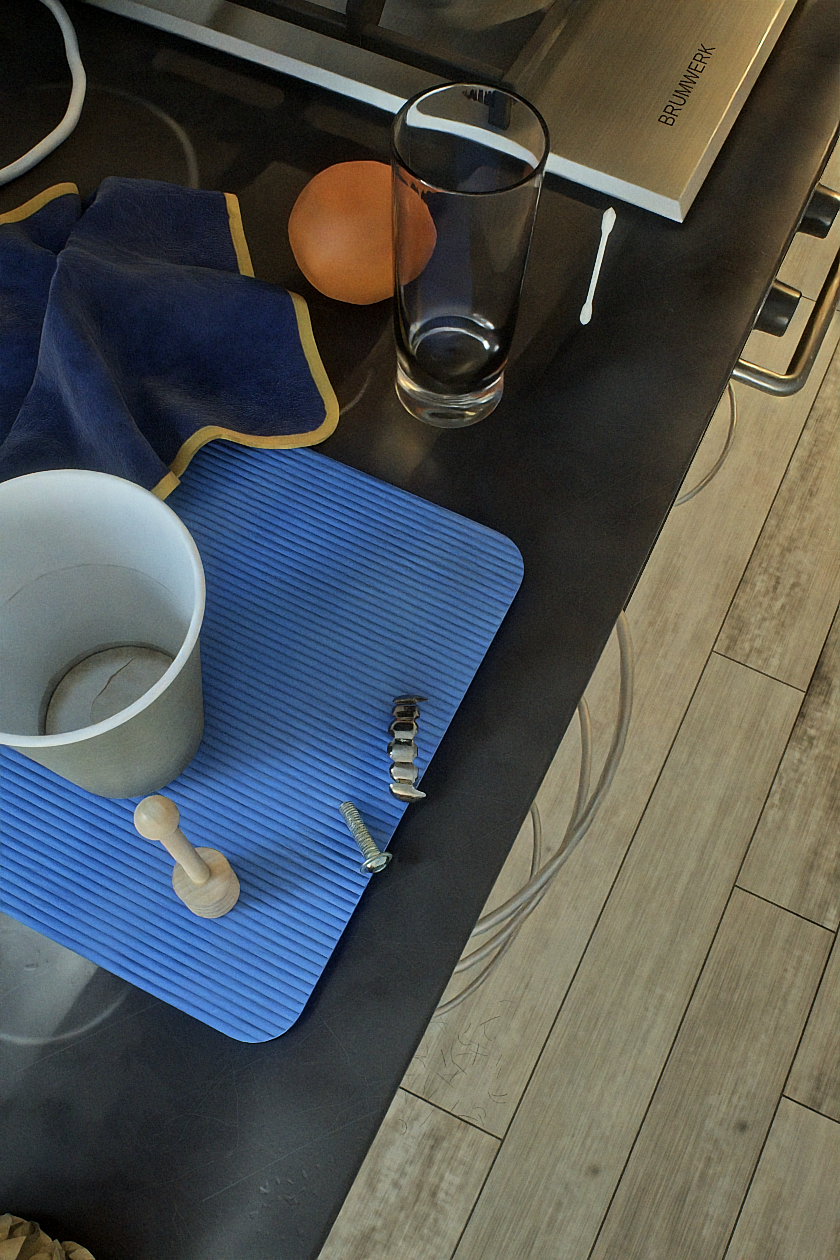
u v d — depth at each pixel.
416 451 0.490
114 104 0.571
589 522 0.478
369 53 0.580
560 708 0.444
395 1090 0.386
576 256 0.538
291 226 0.494
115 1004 0.394
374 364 0.508
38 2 0.603
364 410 0.498
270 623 0.451
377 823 0.419
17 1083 0.382
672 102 0.571
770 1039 1.270
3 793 0.419
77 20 0.597
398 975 0.401
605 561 0.471
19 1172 0.371
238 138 0.563
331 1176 0.373
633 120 0.565
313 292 0.524
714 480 1.571
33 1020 0.391
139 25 0.596
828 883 1.345
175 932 0.401
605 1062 1.256
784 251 0.545
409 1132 1.221
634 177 0.549
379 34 0.550
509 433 0.495
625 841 1.360
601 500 0.483
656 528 0.479
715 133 0.564
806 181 0.563
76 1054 0.386
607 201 0.553
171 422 0.469
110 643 0.433
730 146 0.571
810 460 1.590
